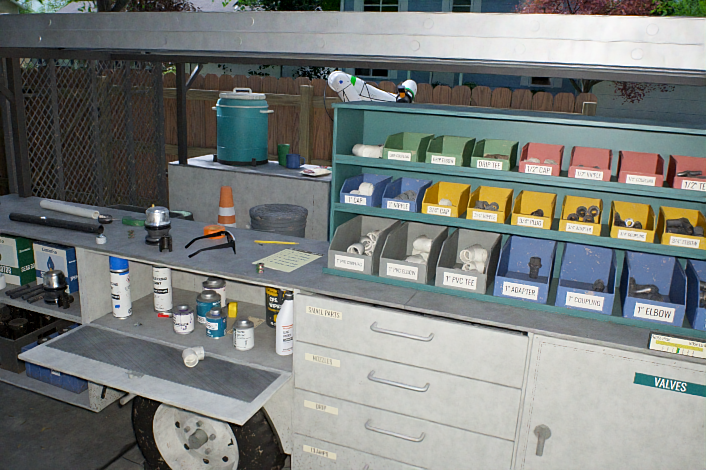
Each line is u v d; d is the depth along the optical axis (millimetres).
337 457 1798
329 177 3414
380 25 1817
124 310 2117
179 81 3517
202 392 1667
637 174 1510
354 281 1755
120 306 2108
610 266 1759
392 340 1635
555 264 1842
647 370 1400
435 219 1718
